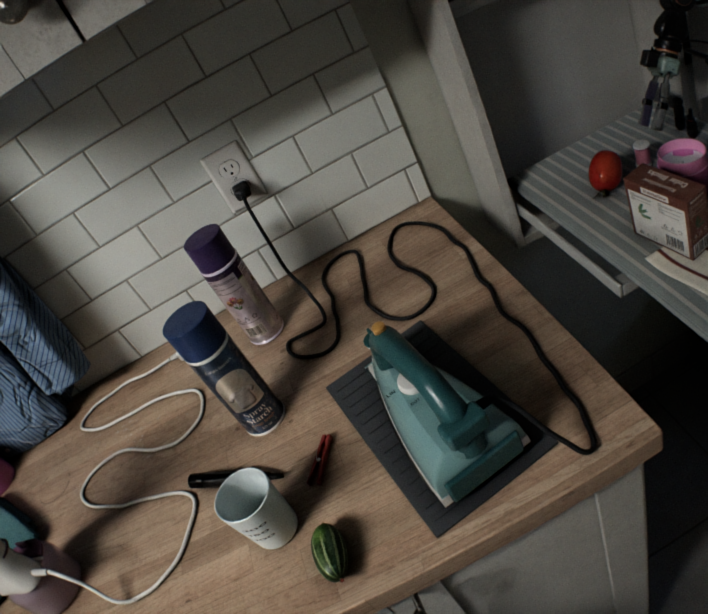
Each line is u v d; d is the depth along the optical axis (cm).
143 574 70.9
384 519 63.8
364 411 76.7
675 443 145.9
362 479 69.1
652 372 161.9
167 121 88.8
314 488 71.0
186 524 74.6
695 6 84.9
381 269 99.0
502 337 76.6
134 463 88.0
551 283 131.8
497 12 93.5
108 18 51.5
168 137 90.1
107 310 102.8
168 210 96.6
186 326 70.0
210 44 84.4
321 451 74.1
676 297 69.4
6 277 85.7
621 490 69.9
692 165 76.7
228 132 92.6
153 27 80.6
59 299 98.9
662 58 81.2
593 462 58.2
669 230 72.8
